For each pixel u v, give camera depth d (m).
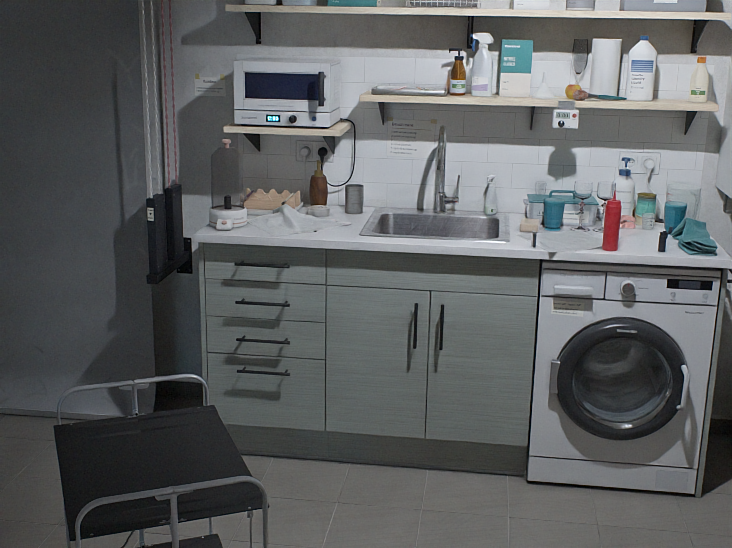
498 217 3.745
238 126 3.626
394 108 3.801
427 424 3.518
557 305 3.323
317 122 3.579
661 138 3.690
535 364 3.393
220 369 3.575
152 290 4.161
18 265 3.932
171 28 3.785
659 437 3.400
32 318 3.988
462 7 3.670
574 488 3.499
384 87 3.766
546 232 3.516
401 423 3.532
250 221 3.581
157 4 3.828
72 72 3.685
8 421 3.980
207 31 3.829
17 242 3.905
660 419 3.332
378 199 3.908
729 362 3.894
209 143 3.951
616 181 3.642
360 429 3.561
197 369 4.232
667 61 3.620
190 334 4.192
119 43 3.627
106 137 3.734
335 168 3.898
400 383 3.490
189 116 3.932
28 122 3.763
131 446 2.428
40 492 3.408
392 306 3.416
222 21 3.811
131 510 2.122
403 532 3.187
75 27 3.636
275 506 3.339
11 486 3.447
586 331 3.306
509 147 3.779
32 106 3.743
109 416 3.976
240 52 3.833
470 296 3.366
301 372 3.533
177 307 4.166
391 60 3.753
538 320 3.349
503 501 3.400
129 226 3.818
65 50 3.666
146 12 3.843
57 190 3.822
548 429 3.450
